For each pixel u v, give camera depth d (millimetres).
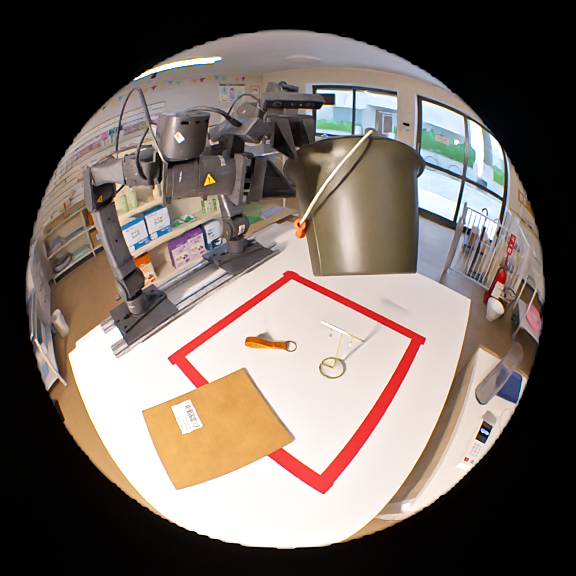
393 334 652
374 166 371
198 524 251
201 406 489
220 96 3224
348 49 1485
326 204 419
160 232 1841
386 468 369
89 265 2457
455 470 330
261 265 909
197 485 342
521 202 1821
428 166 2987
